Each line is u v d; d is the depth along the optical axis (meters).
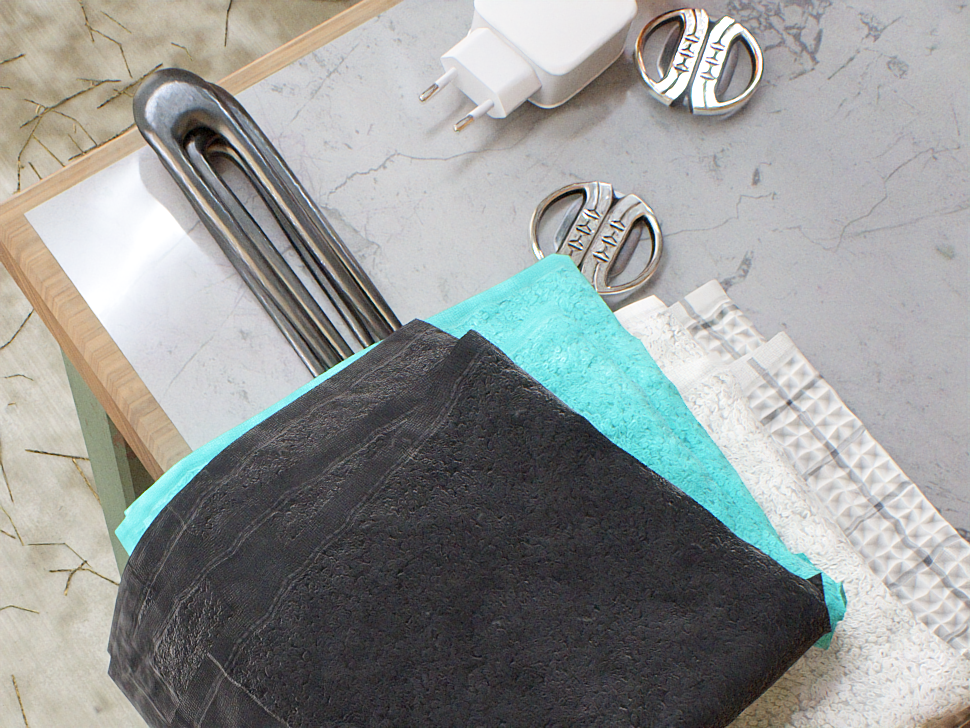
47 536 1.407
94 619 1.384
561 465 0.436
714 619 0.417
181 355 0.516
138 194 0.535
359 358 0.495
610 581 0.428
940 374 0.515
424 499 0.440
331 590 0.436
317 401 0.483
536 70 0.529
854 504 0.489
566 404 0.443
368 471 0.447
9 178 1.521
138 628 0.488
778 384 0.500
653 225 0.526
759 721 0.450
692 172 0.538
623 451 0.432
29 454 1.432
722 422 0.478
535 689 0.421
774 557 0.441
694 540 0.423
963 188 0.537
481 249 0.529
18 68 1.559
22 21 1.576
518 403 0.441
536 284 0.508
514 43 0.526
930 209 0.535
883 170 0.539
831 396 0.494
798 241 0.530
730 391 0.482
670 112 0.546
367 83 0.549
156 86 0.522
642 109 0.546
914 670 0.448
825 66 0.552
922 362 0.517
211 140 0.529
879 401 0.512
